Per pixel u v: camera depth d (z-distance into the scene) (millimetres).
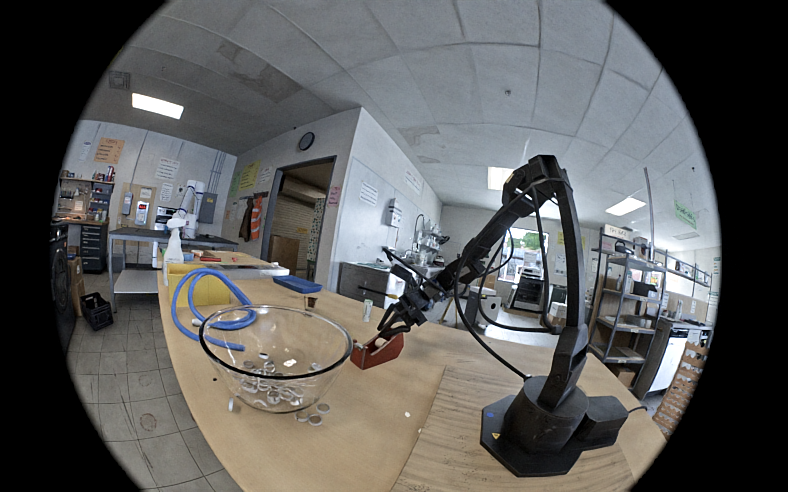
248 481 91
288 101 2009
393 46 1136
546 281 212
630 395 162
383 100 1980
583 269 207
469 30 792
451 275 466
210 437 122
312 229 3127
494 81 1274
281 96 1882
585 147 1509
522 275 4965
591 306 1518
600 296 1421
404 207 3736
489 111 1746
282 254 3605
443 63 1245
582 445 112
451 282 453
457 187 4568
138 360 611
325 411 250
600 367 356
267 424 192
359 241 2654
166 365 802
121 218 1554
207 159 3209
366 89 1801
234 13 441
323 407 264
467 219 6146
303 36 975
